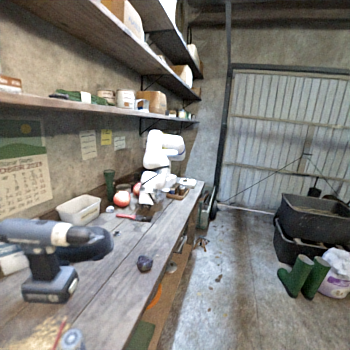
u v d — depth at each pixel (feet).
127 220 2.485
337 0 4.768
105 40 2.145
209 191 8.232
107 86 2.866
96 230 1.841
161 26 3.292
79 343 0.868
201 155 8.476
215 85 7.401
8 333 0.974
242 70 6.965
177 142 2.902
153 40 3.937
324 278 3.590
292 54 6.230
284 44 6.210
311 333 3.122
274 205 8.306
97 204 2.393
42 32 1.685
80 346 0.878
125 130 3.659
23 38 1.530
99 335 1.046
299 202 5.609
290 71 6.555
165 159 2.688
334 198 6.238
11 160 1.630
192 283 4.258
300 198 5.579
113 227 2.282
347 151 6.750
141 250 1.912
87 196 2.559
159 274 1.615
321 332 3.137
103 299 1.298
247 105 7.454
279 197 8.139
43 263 1.136
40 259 1.122
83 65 2.299
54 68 1.906
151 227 2.375
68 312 1.161
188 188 3.713
